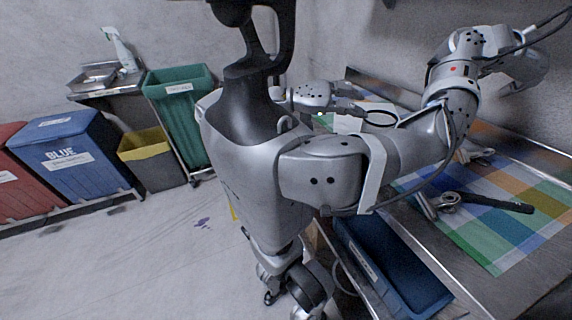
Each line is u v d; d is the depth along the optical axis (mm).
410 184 447
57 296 1144
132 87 1185
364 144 214
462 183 443
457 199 364
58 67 1297
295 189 231
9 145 1115
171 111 1331
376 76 832
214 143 288
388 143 228
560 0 380
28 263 1298
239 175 258
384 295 575
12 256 1339
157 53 1451
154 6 1305
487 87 515
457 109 265
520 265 313
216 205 1590
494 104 512
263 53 287
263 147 234
